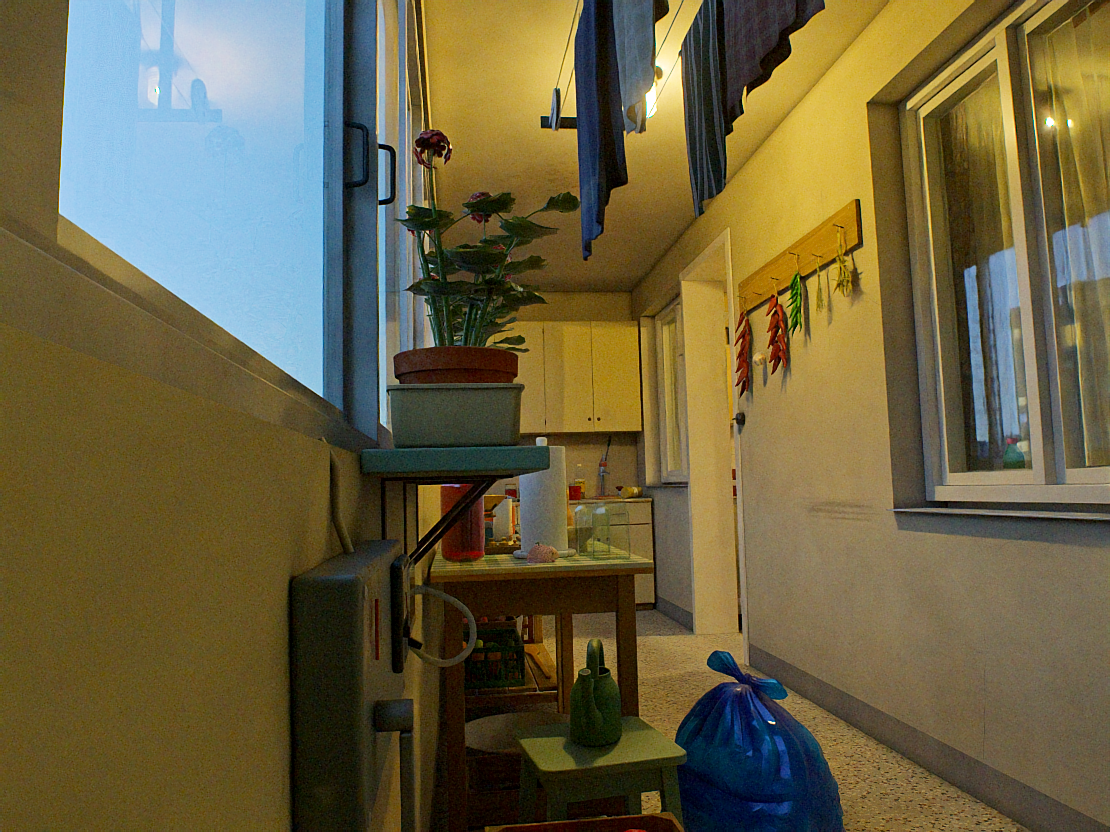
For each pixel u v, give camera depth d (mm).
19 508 155
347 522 638
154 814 220
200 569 268
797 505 3673
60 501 172
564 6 2794
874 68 2915
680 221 5165
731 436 7038
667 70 3256
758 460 4143
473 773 2380
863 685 3082
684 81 1515
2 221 193
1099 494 2074
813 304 3472
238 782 306
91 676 185
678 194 4679
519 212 4914
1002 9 2379
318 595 411
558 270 6263
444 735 3223
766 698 2069
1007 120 2395
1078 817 1979
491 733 2999
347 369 1127
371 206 1151
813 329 3478
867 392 3028
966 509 2594
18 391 156
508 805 2118
